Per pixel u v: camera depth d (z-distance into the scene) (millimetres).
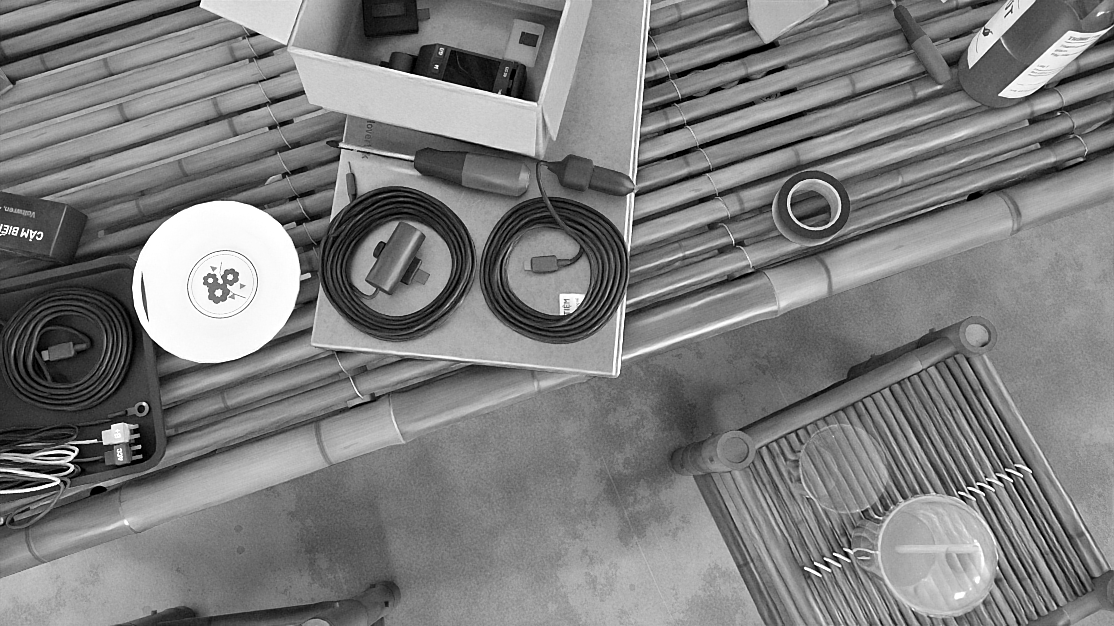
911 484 804
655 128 735
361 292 667
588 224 683
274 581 1088
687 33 750
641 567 1088
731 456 798
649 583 1084
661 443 1120
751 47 753
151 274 691
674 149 732
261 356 694
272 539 1099
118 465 670
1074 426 1120
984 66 695
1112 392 1129
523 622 1075
